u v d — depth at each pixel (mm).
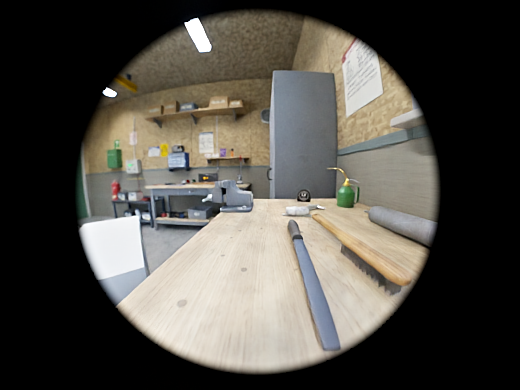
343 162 831
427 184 321
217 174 2667
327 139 891
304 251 236
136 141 2737
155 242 1948
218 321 121
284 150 917
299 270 203
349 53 617
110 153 2651
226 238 317
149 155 2761
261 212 538
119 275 323
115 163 2675
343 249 253
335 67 799
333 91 844
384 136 482
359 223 386
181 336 101
